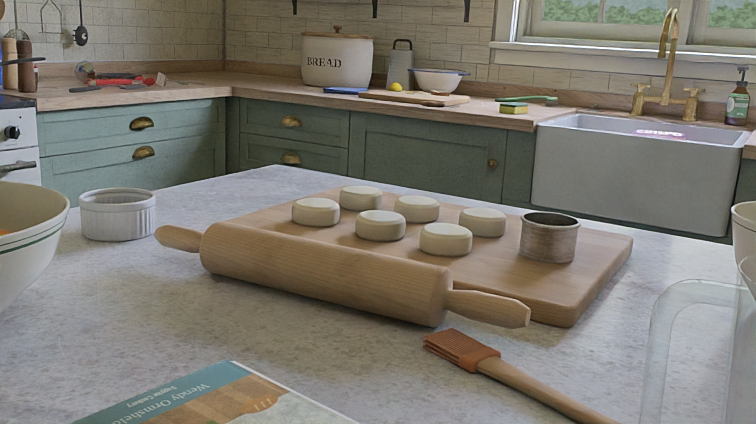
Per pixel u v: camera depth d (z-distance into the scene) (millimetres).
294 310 666
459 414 500
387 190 1177
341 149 2711
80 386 512
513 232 886
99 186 2461
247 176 1228
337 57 2945
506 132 2352
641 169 2114
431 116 2441
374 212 849
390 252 782
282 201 1069
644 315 698
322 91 2850
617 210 2176
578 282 717
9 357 549
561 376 564
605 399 532
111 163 2478
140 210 846
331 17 3293
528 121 2265
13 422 463
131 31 3146
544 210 2336
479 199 2459
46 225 575
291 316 653
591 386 550
